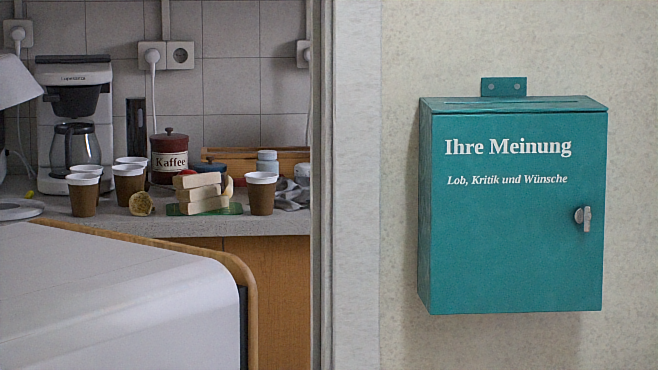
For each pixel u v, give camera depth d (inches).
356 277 85.57
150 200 152.09
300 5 171.65
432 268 81.98
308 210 154.68
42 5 169.14
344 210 84.85
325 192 85.15
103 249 105.55
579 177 81.82
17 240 107.99
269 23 171.69
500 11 84.28
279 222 150.96
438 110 80.51
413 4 83.79
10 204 153.91
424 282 83.97
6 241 107.71
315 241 87.64
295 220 151.07
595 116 81.32
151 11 170.31
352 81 83.63
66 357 91.27
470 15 84.17
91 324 92.99
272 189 151.98
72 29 169.88
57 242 107.45
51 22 169.55
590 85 85.45
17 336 89.13
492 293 82.52
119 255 103.96
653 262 87.58
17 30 166.81
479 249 82.03
